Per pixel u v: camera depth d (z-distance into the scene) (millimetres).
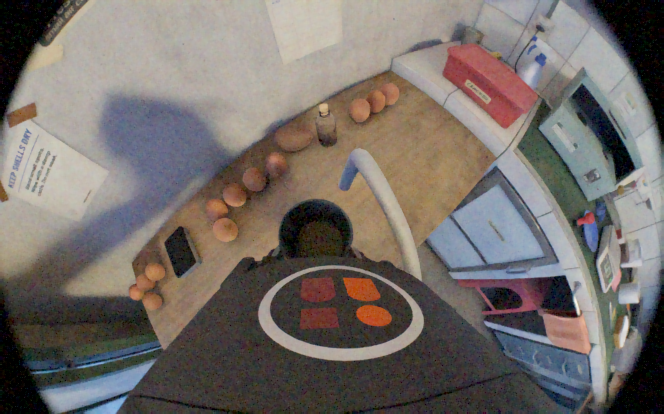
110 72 103
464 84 359
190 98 234
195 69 201
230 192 318
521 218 385
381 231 339
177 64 174
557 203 274
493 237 534
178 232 340
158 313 317
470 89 353
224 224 305
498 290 956
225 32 182
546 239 321
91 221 207
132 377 277
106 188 207
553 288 553
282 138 348
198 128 290
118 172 213
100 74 92
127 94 147
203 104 261
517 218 400
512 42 351
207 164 371
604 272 170
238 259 343
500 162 367
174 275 341
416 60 425
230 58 225
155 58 142
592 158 193
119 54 96
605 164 161
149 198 308
